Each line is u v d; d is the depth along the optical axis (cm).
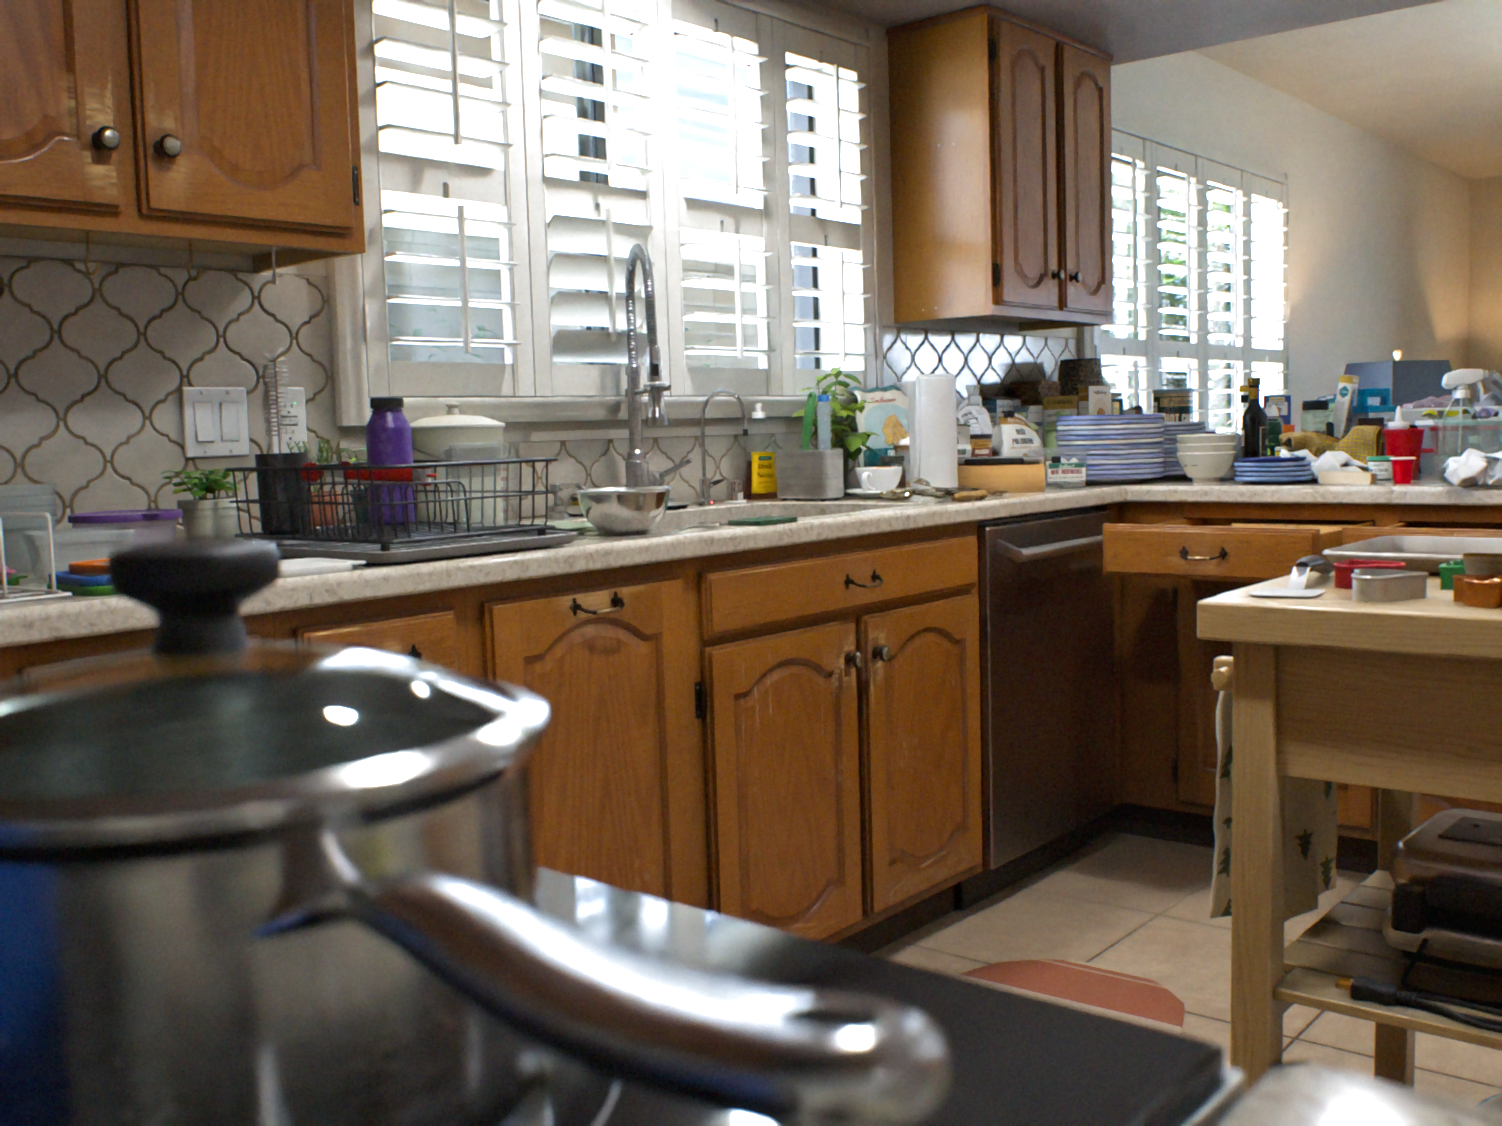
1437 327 789.6
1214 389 535.8
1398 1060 176.6
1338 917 156.4
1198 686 343.6
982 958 286.8
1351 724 131.1
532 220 280.1
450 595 197.1
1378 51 531.8
